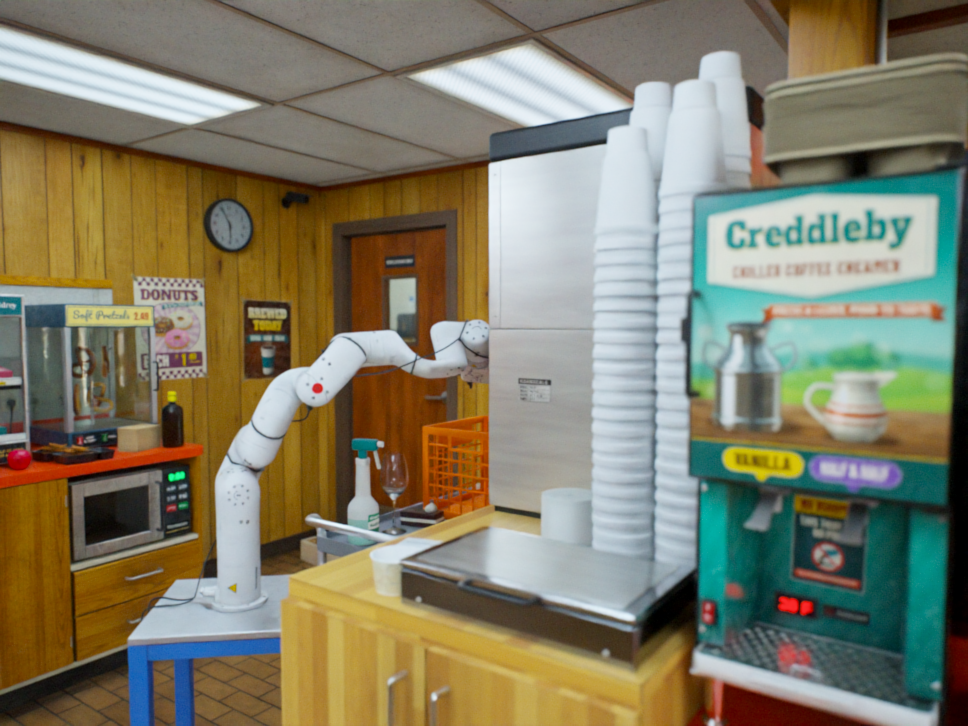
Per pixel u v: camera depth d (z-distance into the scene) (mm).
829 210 846
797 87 928
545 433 1650
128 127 3316
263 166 4126
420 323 4397
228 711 2705
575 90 2767
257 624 1580
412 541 1419
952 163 784
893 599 980
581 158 1562
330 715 1221
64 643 2789
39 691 2796
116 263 3652
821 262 854
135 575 3011
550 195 1611
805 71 1296
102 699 2792
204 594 1680
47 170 3374
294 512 4640
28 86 2714
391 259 4507
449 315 4157
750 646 1002
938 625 844
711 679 1020
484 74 2590
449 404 4190
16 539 2639
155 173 3803
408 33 2249
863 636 1004
